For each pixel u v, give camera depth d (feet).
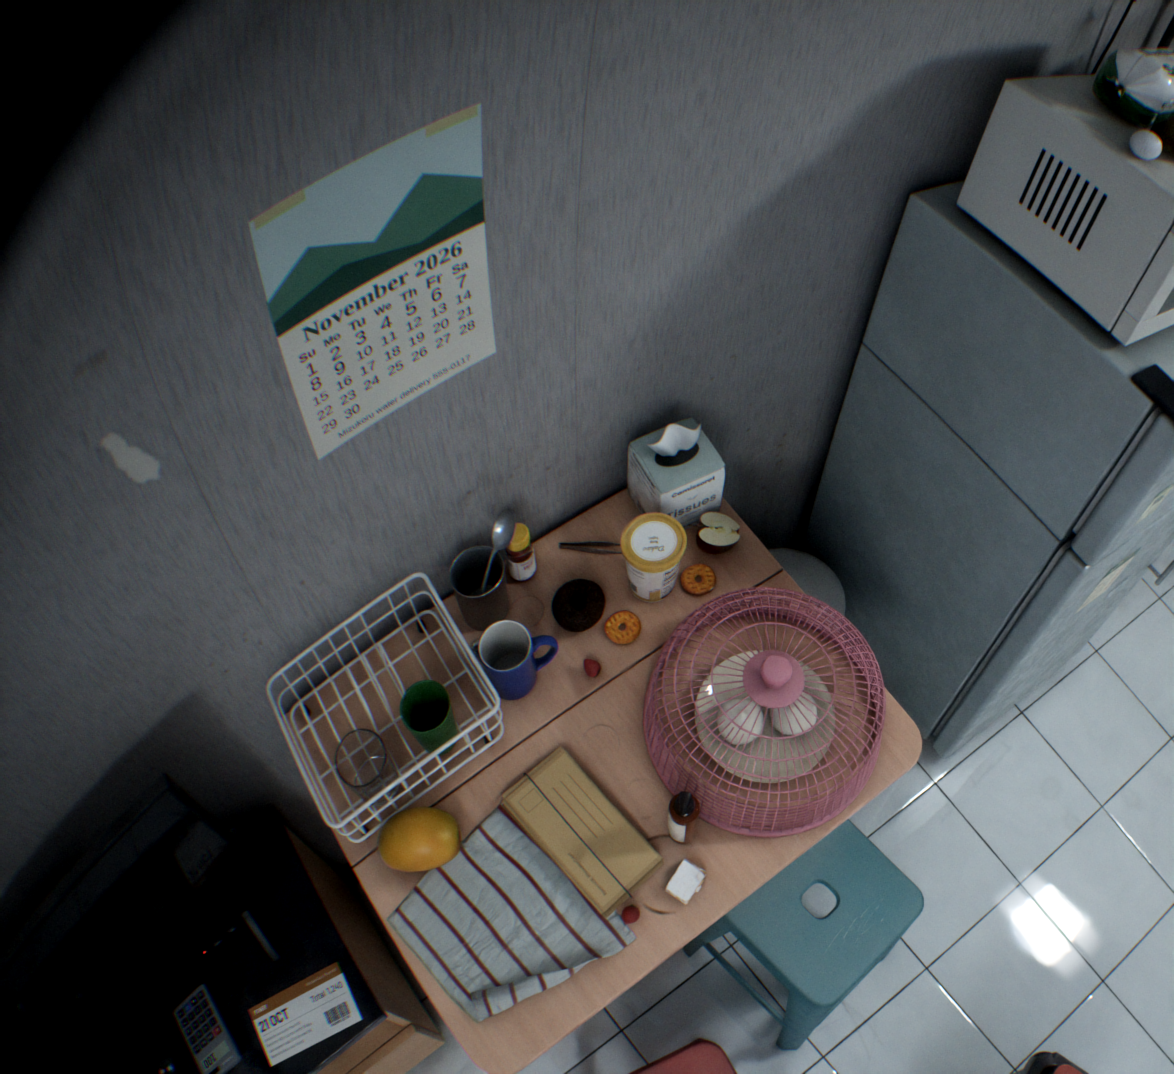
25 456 1.407
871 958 4.958
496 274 2.819
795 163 3.438
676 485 4.240
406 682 3.935
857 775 4.086
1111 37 3.701
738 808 4.148
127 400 1.745
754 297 4.136
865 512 5.951
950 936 6.652
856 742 4.418
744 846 4.088
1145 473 4.019
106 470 1.842
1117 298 3.646
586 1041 5.705
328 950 3.856
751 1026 6.047
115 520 2.026
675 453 4.297
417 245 2.395
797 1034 5.551
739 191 3.377
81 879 2.238
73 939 2.337
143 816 2.459
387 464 3.176
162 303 1.616
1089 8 3.444
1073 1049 6.531
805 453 5.945
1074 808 7.307
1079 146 3.243
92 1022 2.747
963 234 3.938
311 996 3.725
